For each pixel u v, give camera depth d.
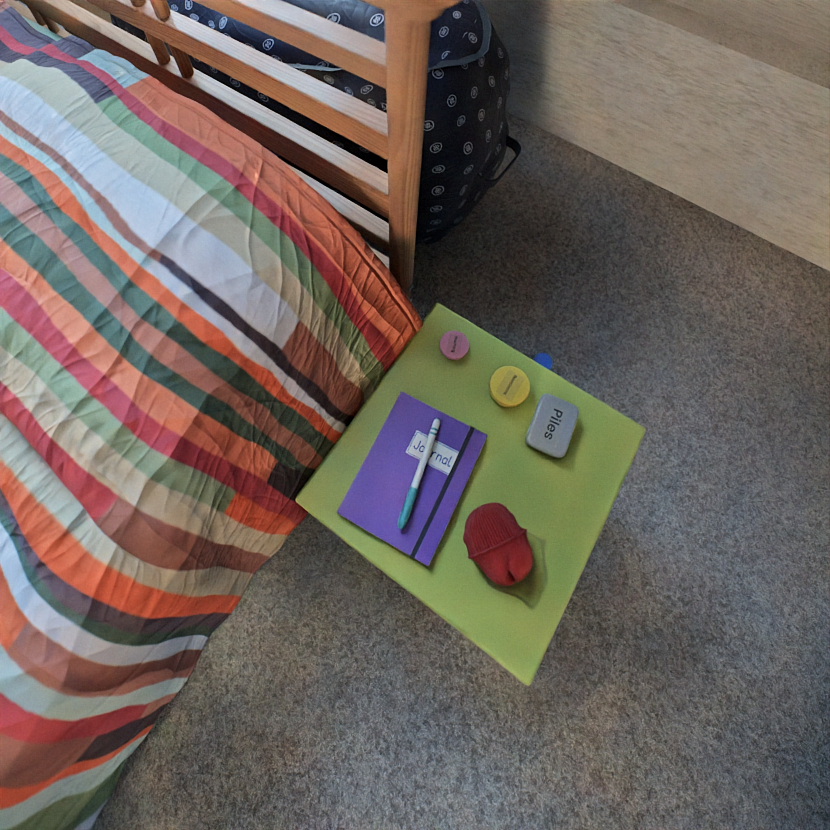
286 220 0.607
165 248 0.544
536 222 1.277
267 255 0.581
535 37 1.237
